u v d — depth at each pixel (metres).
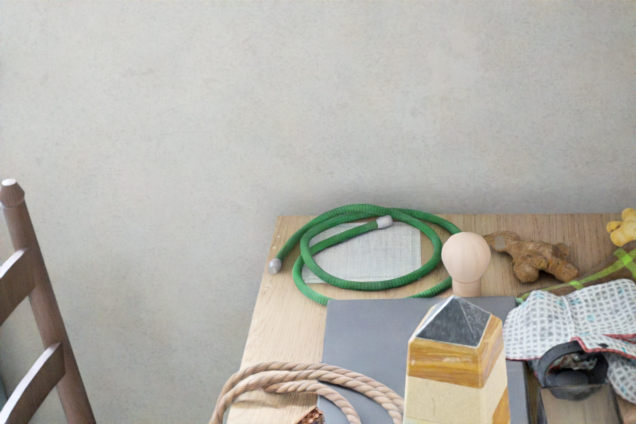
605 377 1.637
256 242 2.123
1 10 1.988
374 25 1.951
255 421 1.635
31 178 2.108
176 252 2.144
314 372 1.654
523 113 1.990
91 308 2.204
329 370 1.656
